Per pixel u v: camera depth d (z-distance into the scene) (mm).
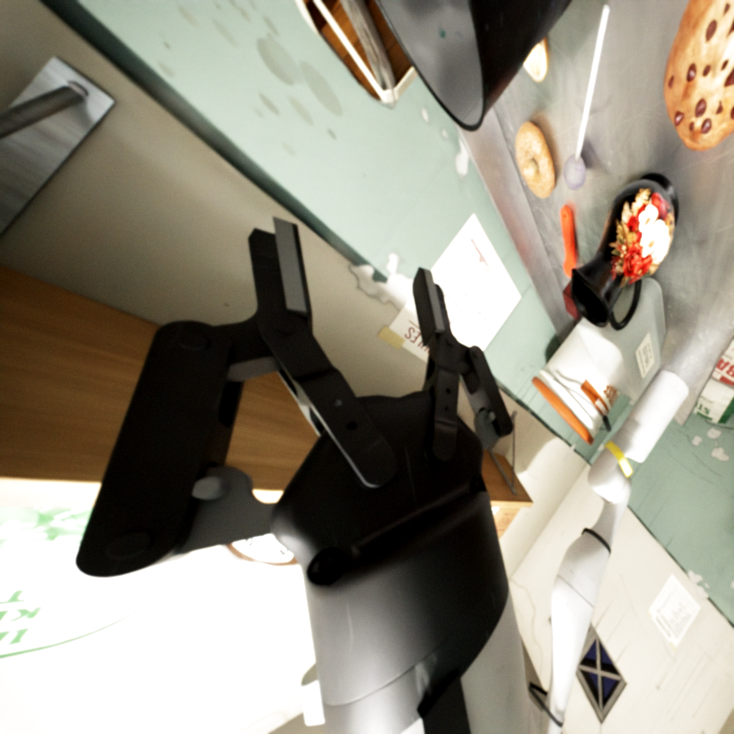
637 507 1699
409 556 73
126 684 402
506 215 462
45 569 192
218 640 478
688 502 1577
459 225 439
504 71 103
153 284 254
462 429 123
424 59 125
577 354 576
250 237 80
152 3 196
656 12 173
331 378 81
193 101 225
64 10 178
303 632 627
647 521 1642
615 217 253
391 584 69
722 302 301
